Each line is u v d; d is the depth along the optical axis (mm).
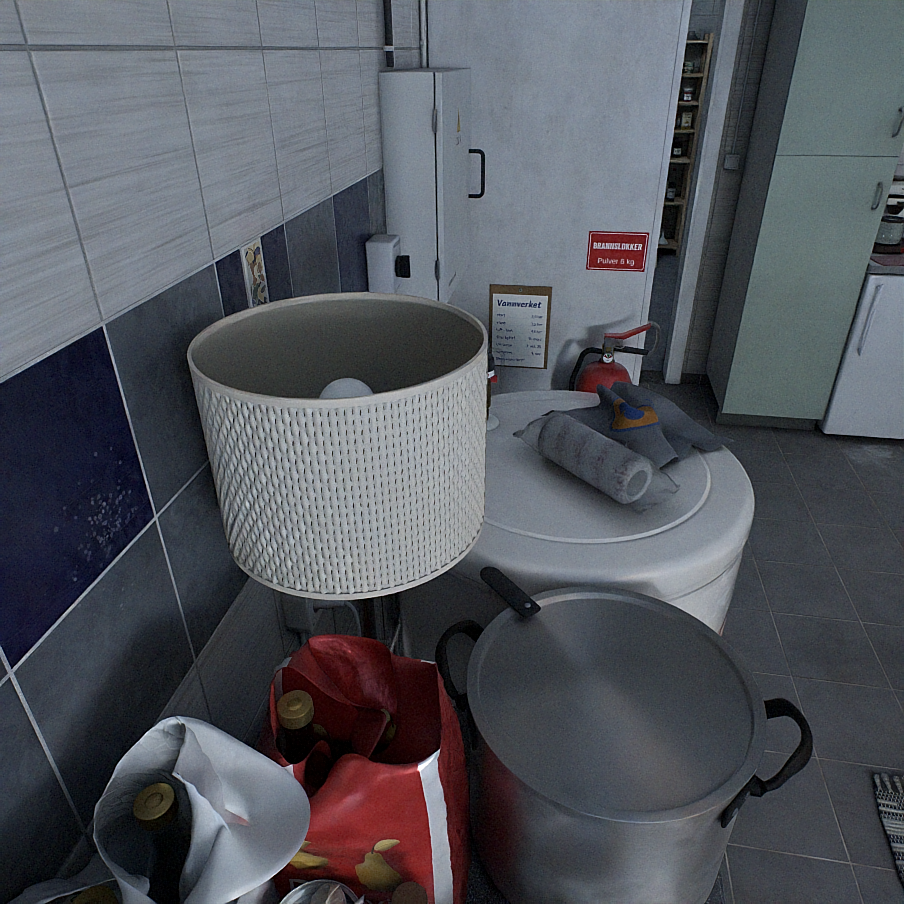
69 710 578
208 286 743
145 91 611
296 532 614
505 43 1606
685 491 1049
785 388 3493
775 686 2194
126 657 651
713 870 720
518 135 1697
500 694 738
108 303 585
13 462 497
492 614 967
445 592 1010
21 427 502
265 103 840
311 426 556
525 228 1804
